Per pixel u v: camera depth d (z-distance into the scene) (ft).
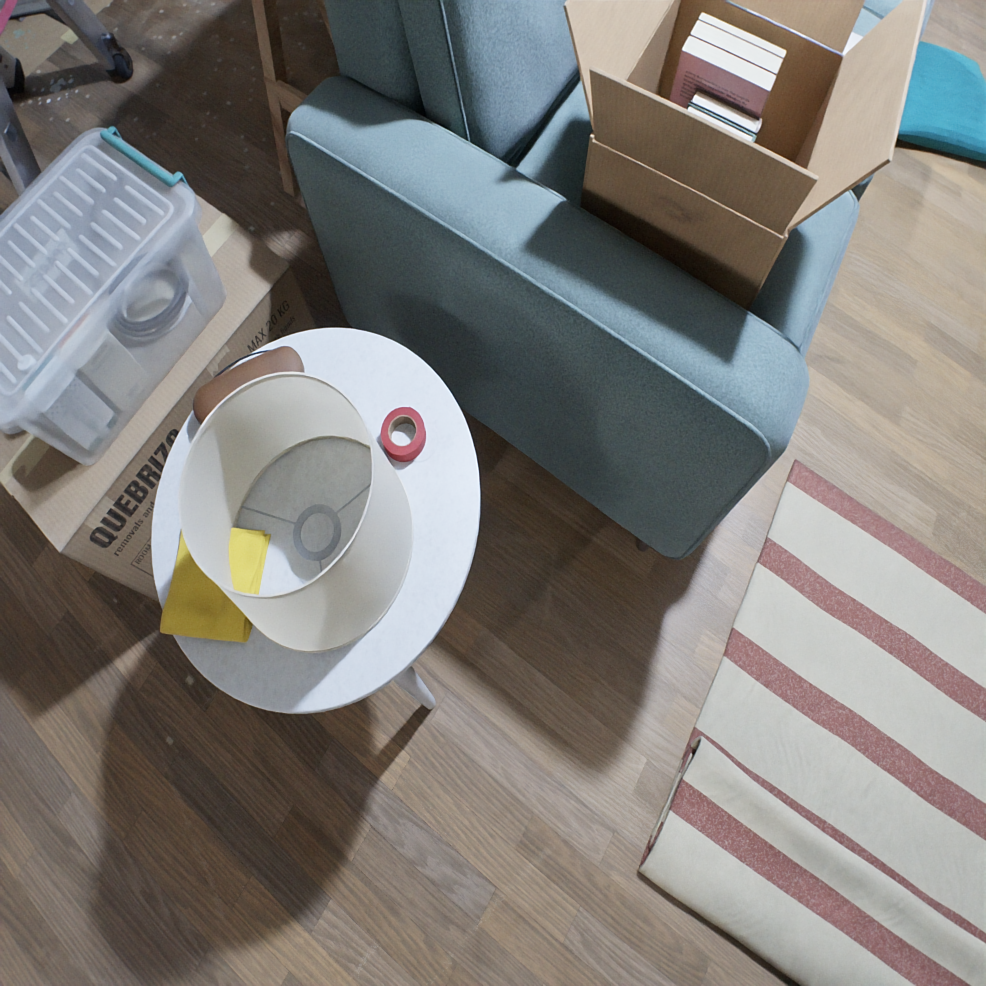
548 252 2.423
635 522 3.313
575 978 3.163
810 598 3.882
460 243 2.534
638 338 2.309
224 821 3.439
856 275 4.845
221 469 2.116
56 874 3.306
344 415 2.217
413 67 2.753
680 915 3.268
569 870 3.359
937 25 6.151
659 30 2.781
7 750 3.548
